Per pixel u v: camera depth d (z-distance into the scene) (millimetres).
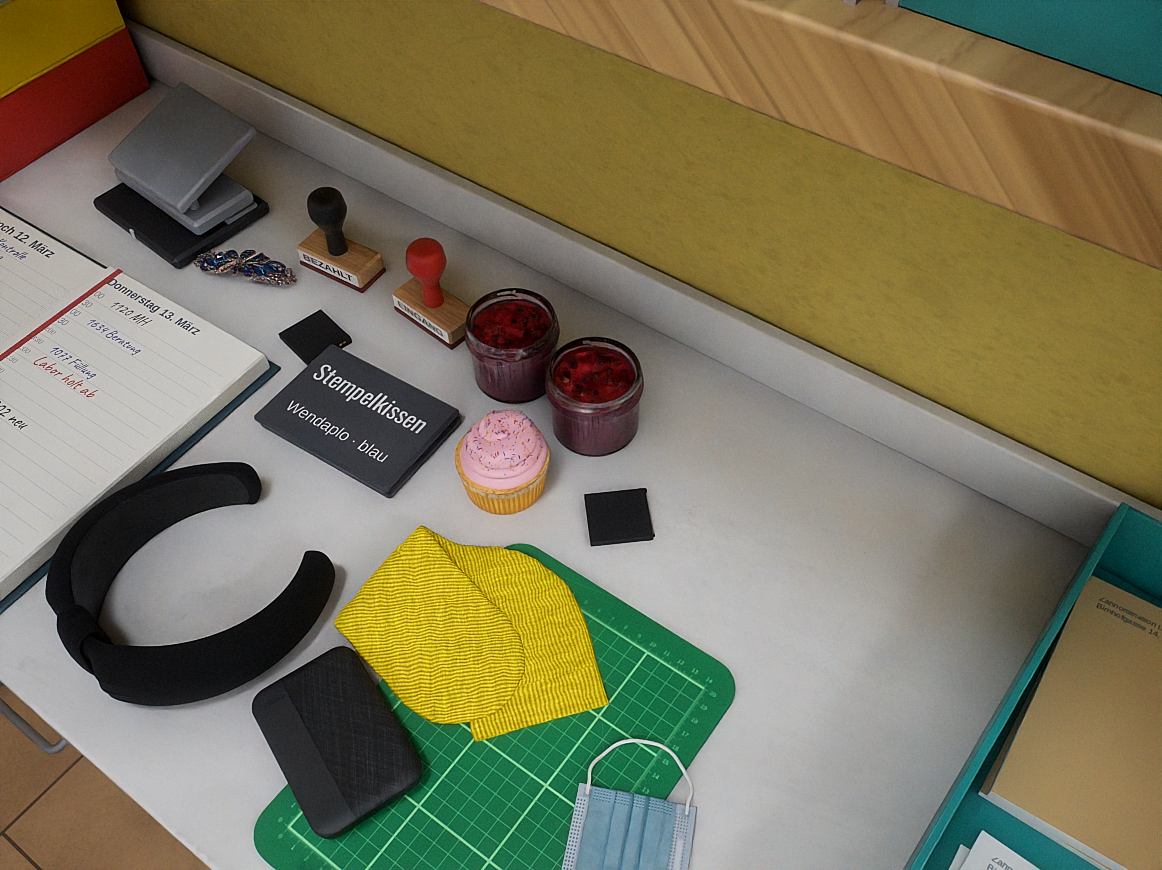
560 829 576
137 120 982
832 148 614
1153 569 640
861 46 207
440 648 636
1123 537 639
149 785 598
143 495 671
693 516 703
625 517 696
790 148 632
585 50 679
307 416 740
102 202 892
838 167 620
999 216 577
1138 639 624
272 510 711
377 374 763
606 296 815
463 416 758
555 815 581
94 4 924
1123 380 598
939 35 207
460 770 597
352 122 892
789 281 706
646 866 562
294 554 690
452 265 855
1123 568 655
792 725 613
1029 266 586
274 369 785
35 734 1134
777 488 715
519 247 841
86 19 924
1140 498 647
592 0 239
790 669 634
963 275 617
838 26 209
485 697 616
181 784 598
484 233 858
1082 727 592
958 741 605
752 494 713
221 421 759
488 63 742
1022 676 559
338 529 701
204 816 587
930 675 630
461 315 792
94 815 1491
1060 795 569
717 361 786
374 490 717
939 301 640
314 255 837
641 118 689
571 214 797
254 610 665
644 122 690
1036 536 689
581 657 634
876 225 631
